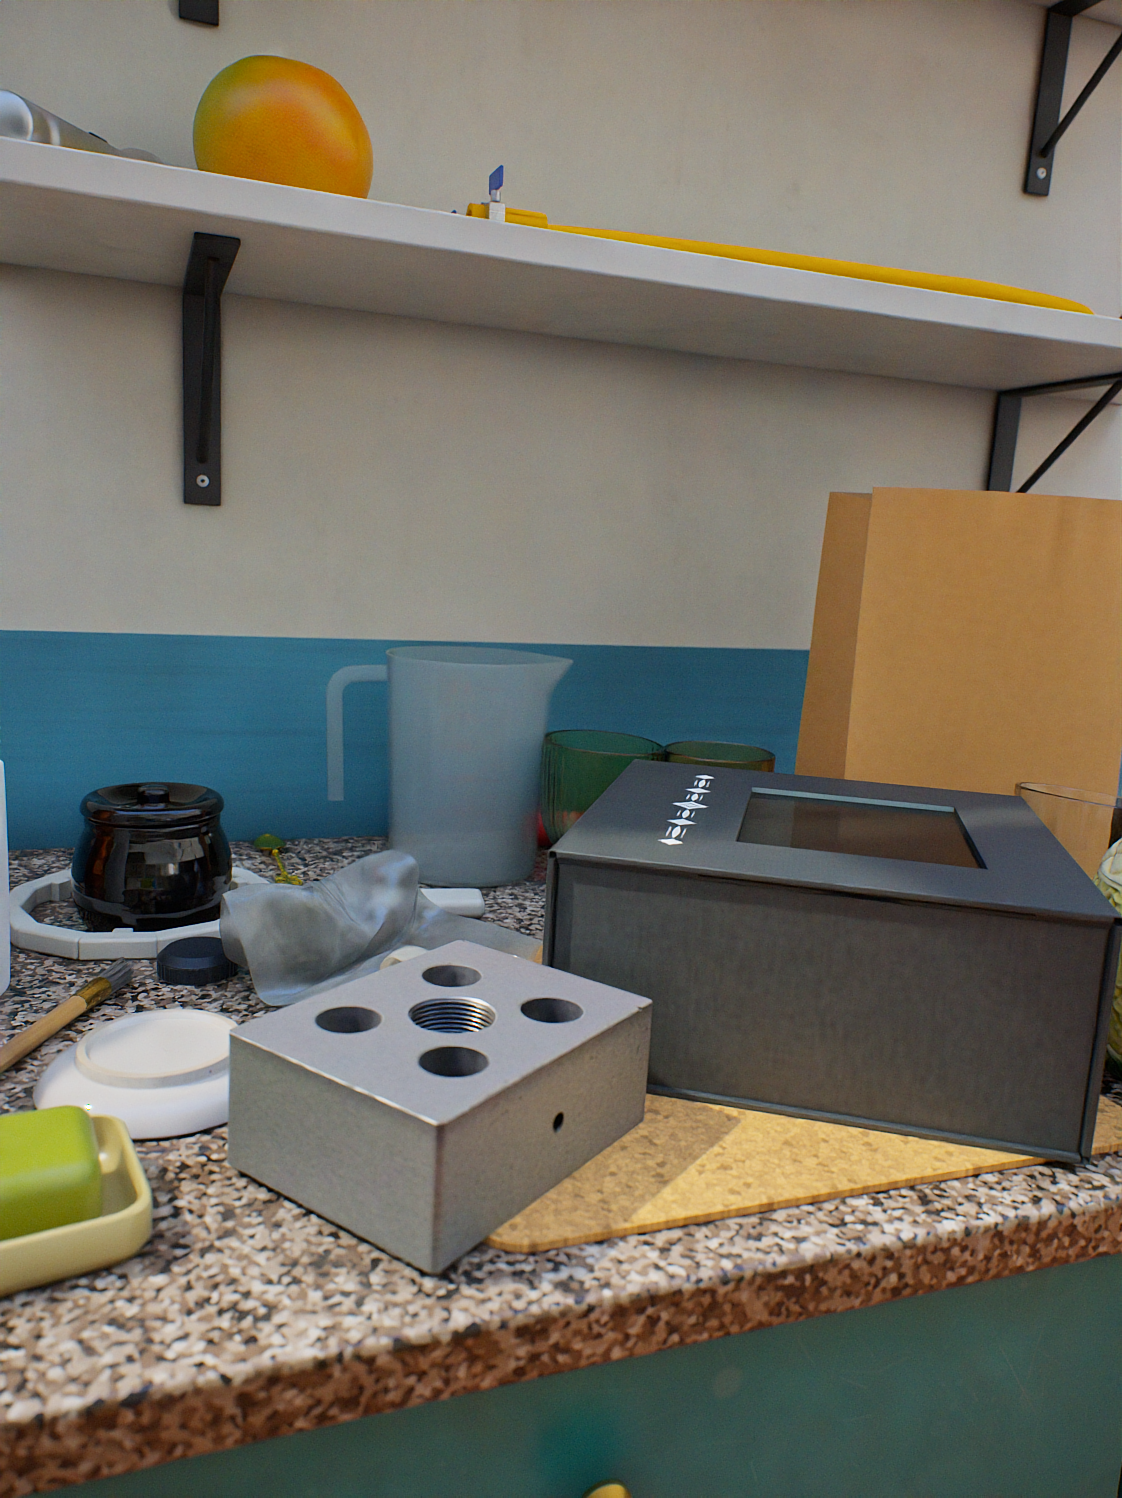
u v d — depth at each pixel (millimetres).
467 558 856
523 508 864
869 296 709
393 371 812
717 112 861
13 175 540
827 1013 453
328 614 827
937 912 437
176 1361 314
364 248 619
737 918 455
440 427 831
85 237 635
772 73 870
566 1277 358
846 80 892
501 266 641
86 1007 524
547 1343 345
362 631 838
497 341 834
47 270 726
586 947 471
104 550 767
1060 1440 458
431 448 831
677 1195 400
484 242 621
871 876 453
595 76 824
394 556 836
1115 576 699
